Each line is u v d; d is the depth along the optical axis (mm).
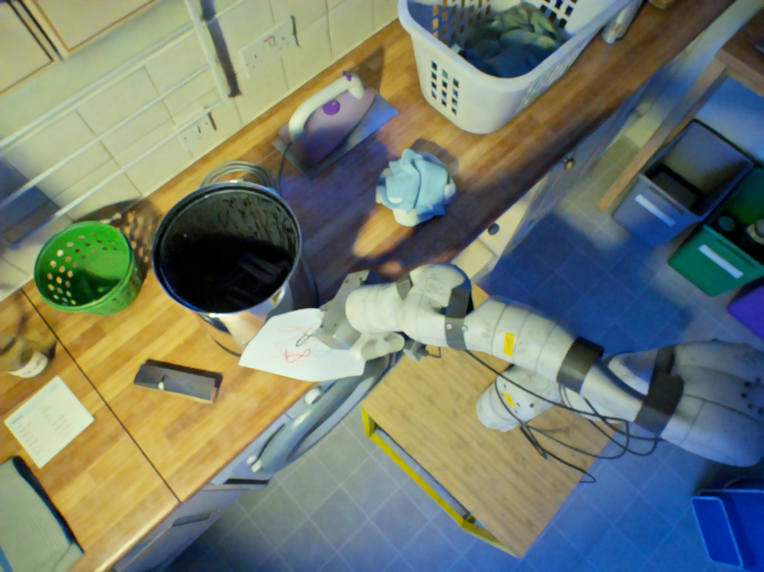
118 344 1100
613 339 2047
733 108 1939
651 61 1388
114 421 1042
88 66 907
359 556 1767
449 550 1774
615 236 2212
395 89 1350
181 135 1170
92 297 1120
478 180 1250
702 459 1883
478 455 1144
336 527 1799
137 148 1118
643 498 1835
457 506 1825
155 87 1041
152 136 1124
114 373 1078
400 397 1189
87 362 1086
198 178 1250
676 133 2130
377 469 1869
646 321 2074
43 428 1037
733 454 459
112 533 968
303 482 1852
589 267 2159
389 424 1167
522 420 933
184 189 1239
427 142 1290
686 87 2024
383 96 1341
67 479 1002
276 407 1054
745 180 1919
